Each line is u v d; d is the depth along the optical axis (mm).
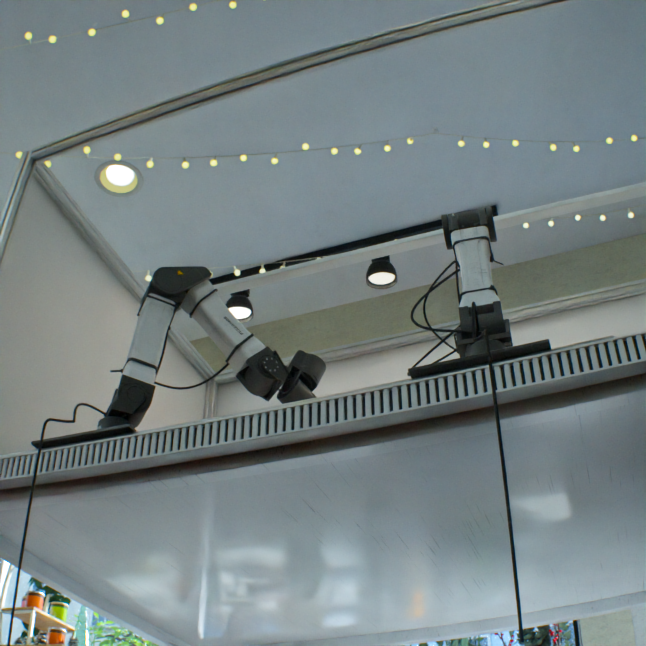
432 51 2625
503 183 3096
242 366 1587
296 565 1548
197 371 2570
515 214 2079
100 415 1984
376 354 2486
